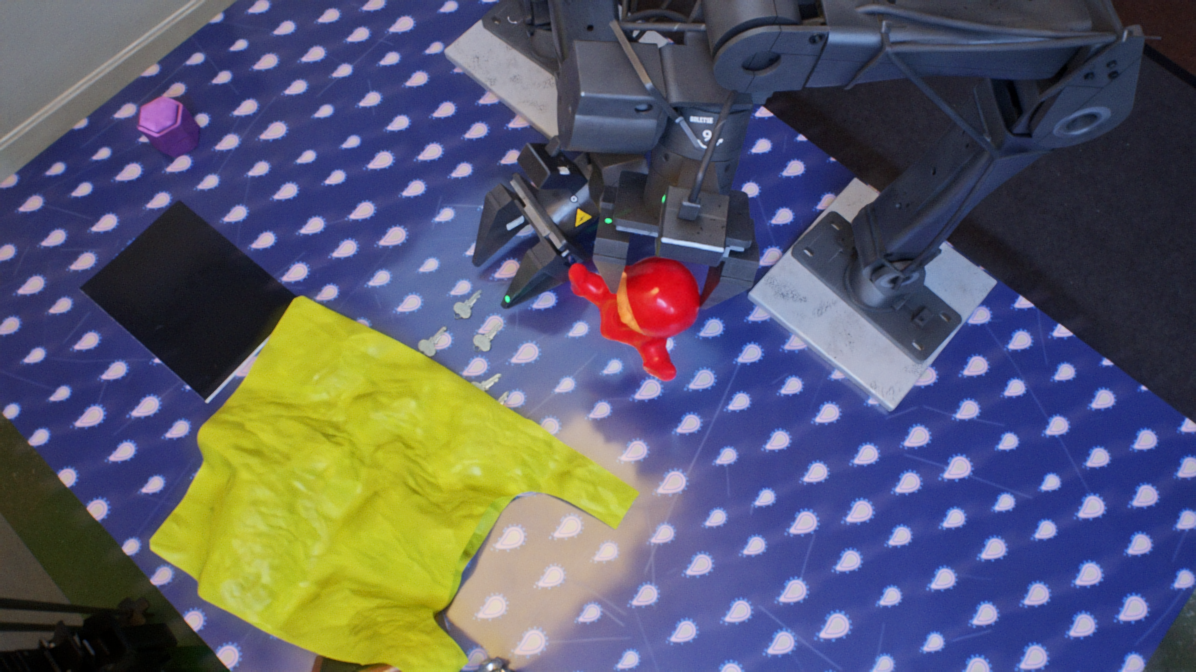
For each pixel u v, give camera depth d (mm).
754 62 528
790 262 971
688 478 903
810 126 1965
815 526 887
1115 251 1859
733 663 842
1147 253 1857
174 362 941
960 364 946
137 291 969
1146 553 877
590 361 947
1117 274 1841
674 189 554
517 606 860
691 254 550
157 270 978
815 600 862
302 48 1088
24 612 1453
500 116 1054
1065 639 849
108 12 1755
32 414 927
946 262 971
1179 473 905
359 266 986
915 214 759
